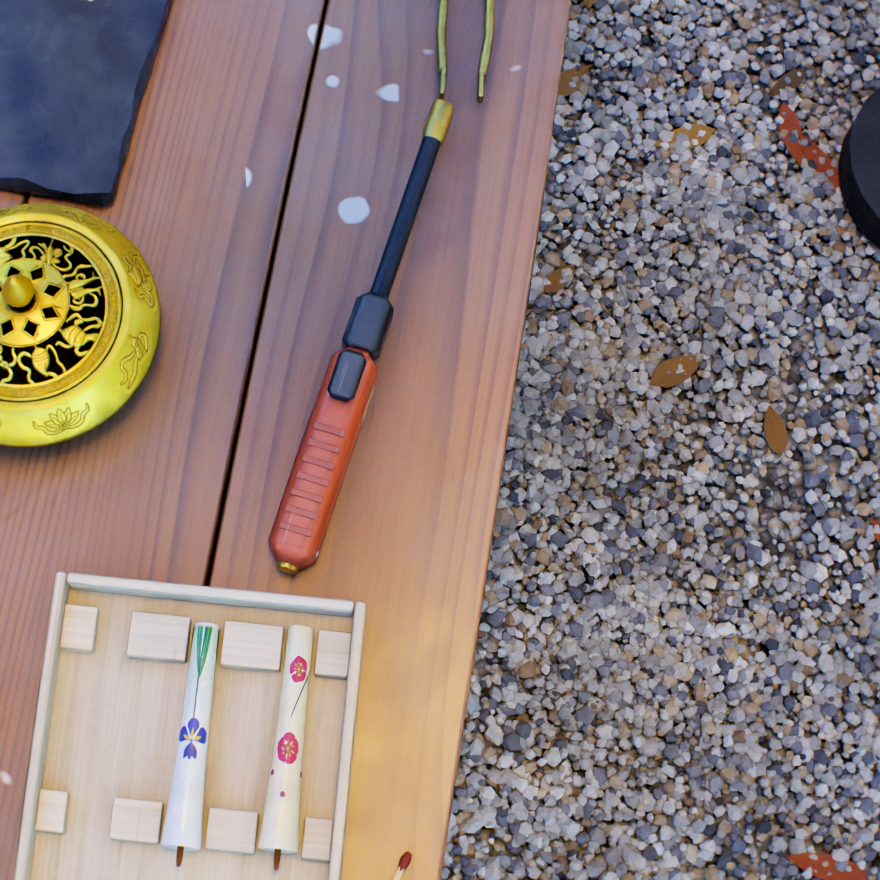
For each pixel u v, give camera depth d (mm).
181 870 731
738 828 1527
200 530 784
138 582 755
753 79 1766
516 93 862
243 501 790
